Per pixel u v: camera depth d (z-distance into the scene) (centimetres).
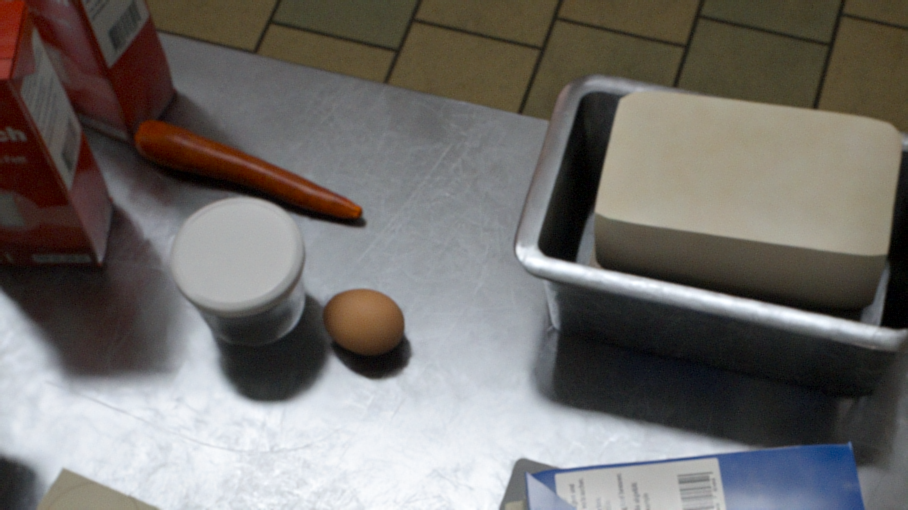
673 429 97.6
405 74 218.6
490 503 95.4
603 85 96.6
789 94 216.8
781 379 98.5
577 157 98.9
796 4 223.7
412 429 97.6
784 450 86.5
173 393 98.8
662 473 85.9
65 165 94.8
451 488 95.9
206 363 99.8
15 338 100.6
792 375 97.6
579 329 99.0
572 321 98.1
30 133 89.8
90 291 102.1
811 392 98.6
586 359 99.7
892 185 88.5
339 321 96.8
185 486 96.0
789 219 87.4
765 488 85.4
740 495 85.2
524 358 99.8
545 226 93.2
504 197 105.2
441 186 105.6
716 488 85.4
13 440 97.5
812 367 95.8
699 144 89.9
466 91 217.3
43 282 102.5
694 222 87.8
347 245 103.6
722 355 97.4
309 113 108.3
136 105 104.8
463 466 96.5
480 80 218.1
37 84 89.8
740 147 89.6
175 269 94.5
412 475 96.3
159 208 104.9
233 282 94.1
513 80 218.1
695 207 88.0
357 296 96.9
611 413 98.1
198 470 96.5
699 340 96.2
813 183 88.3
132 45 101.3
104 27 97.5
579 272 90.8
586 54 220.0
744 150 89.5
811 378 97.3
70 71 101.6
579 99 96.2
